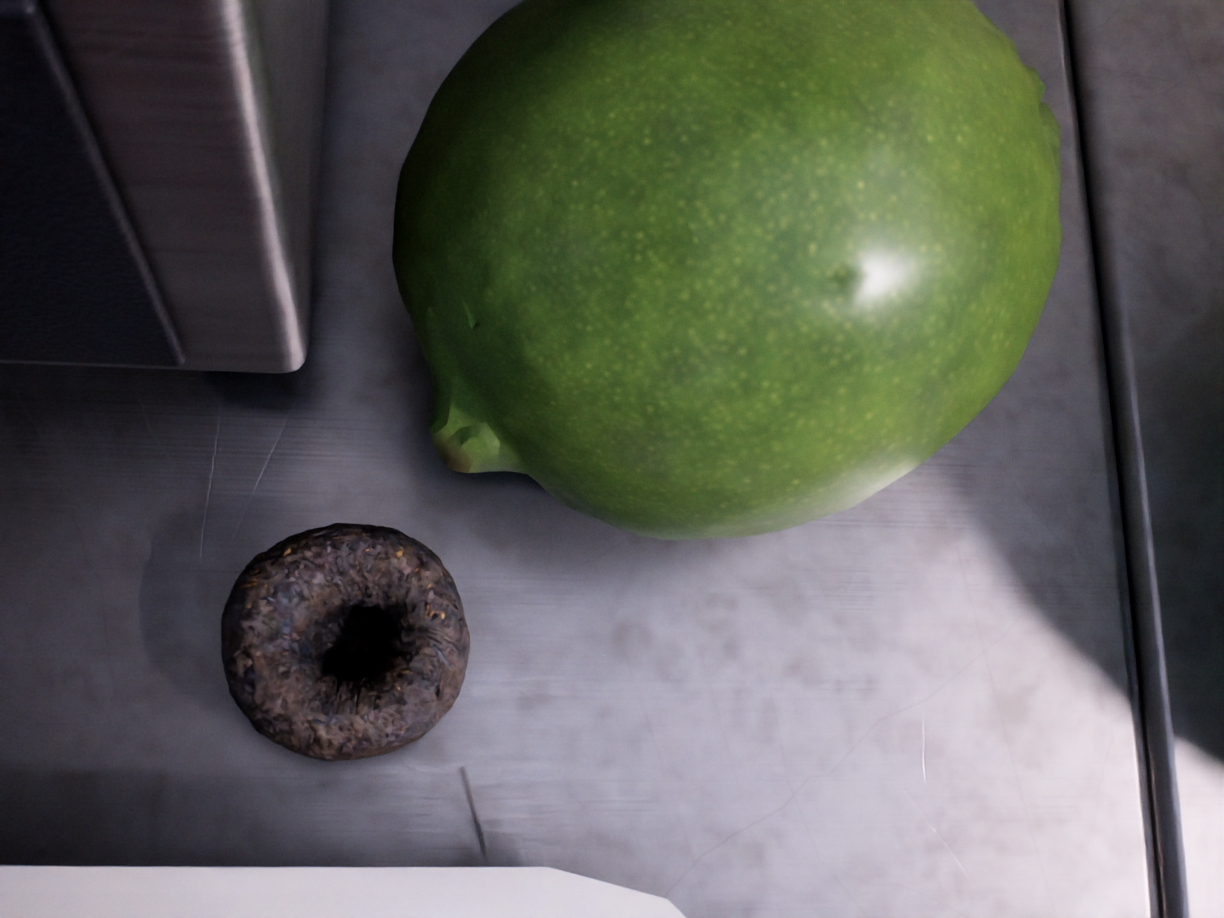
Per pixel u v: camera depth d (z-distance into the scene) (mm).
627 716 161
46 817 150
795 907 158
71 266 113
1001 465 176
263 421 164
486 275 123
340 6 180
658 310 117
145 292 120
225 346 139
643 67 118
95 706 153
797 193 115
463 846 155
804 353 118
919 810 163
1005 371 133
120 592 157
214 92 90
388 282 171
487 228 122
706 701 163
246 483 162
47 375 162
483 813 156
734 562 168
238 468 163
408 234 133
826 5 121
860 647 168
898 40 121
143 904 129
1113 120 193
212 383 165
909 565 171
